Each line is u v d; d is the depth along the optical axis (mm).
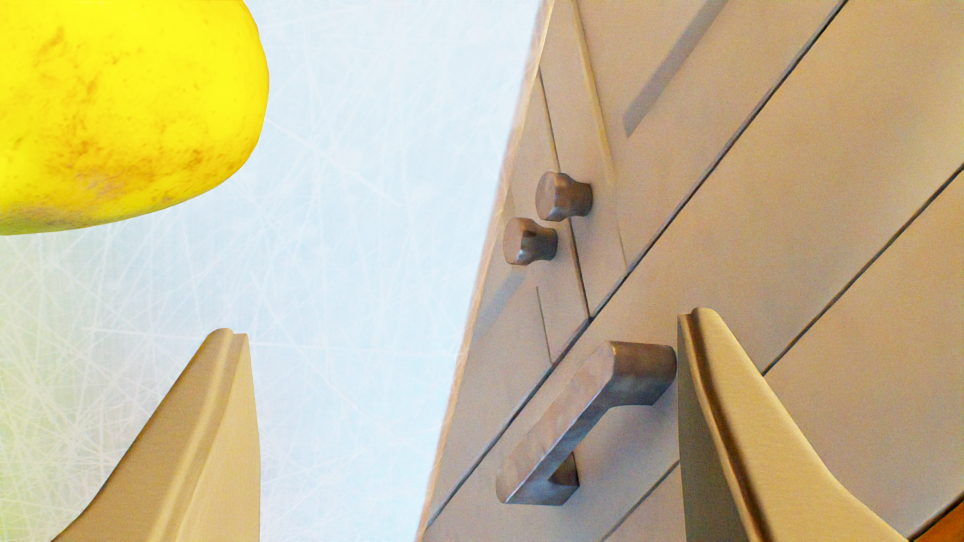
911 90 882
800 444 128
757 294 990
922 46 877
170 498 126
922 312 860
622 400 1073
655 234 1096
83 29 242
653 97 1122
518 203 1289
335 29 298
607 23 1175
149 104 252
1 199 254
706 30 1073
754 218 999
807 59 965
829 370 924
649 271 1101
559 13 1241
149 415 392
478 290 369
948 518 831
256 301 361
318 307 365
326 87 310
